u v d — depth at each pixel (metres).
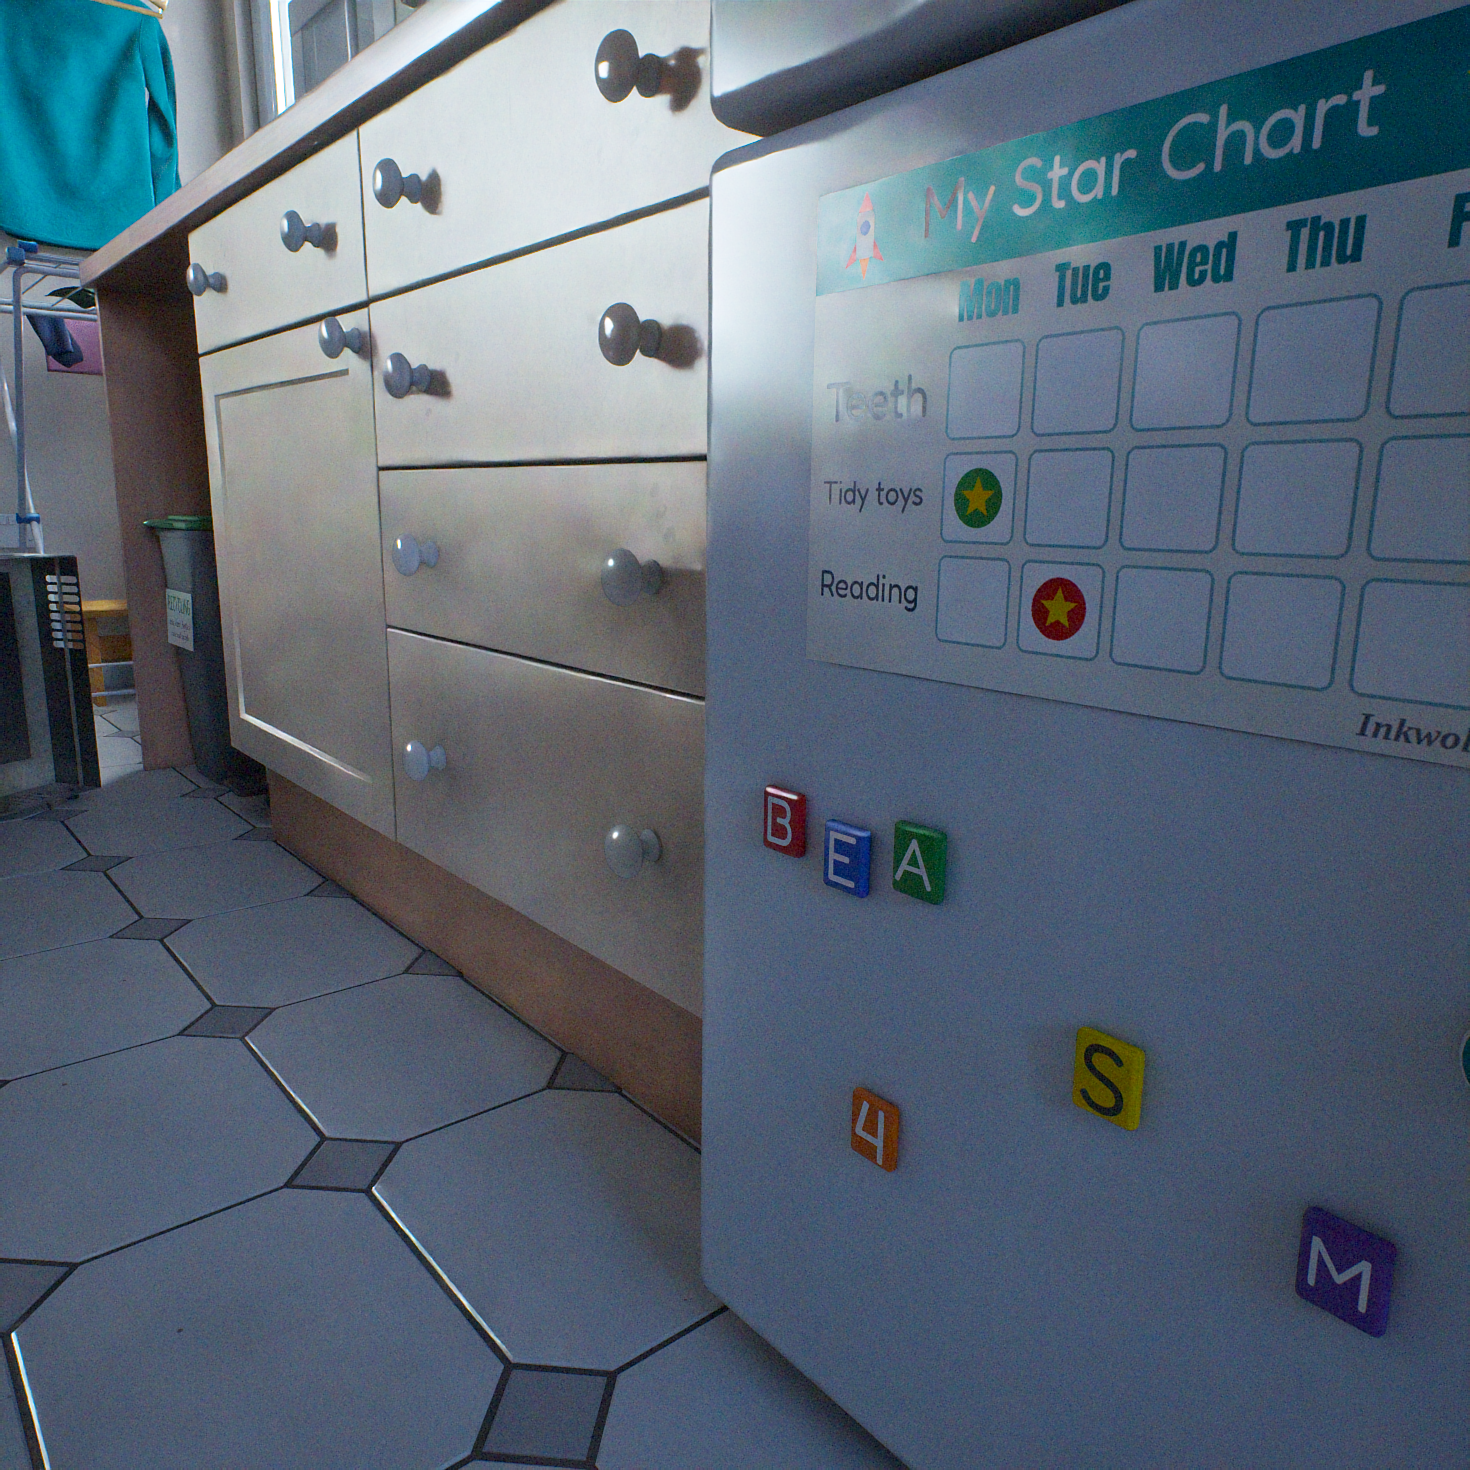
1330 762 0.360
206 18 2.929
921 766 0.495
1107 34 0.390
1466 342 0.318
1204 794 0.394
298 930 1.355
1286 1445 0.401
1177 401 0.384
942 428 0.463
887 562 0.495
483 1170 0.877
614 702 0.839
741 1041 0.623
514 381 0.896
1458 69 0.312
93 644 2.740
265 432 1.388
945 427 0.462
